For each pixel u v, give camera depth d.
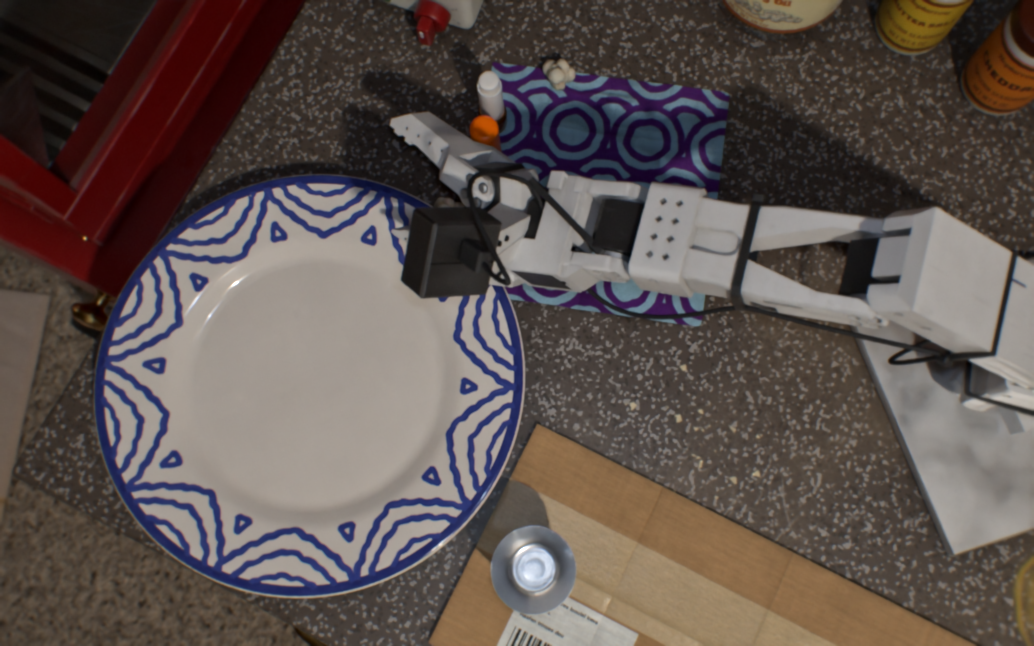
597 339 0.757
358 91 0.795
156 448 0.721
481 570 0.721
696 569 0.721
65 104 0.883
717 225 0.600
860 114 0.790
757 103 0.792
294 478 0.726
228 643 1.594
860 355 0.754
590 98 0.791
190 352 0.743
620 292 0.761
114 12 0.846
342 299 0.751
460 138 0.681
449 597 0.722
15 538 1.626
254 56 0.920
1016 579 0.724
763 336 0.757
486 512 0.733
